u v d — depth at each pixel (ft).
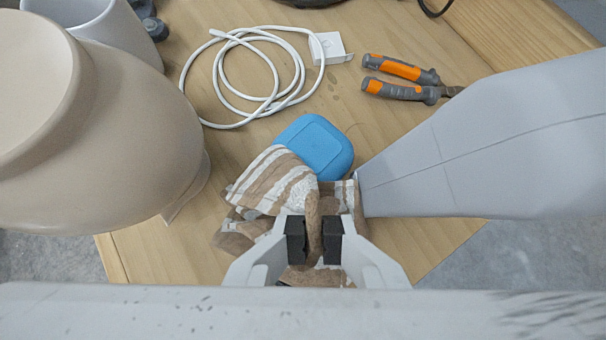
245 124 0.884
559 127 0.191
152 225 0.743
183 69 0.917
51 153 0.295
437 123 0.330
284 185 0.362
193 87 0.917
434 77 0.947
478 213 0.276
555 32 0.828
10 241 3.202
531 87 0.207
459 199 0.301
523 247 0.821
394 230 0.802
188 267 0.714
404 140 0.430
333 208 0.384
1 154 0.256
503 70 1.037
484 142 0.256
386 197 0.532
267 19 1.062
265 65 0.979
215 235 0.534
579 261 0.821
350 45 1.053
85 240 3.285
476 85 0.261
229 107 0.881
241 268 0.214
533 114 0.205
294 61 0.998
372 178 0.609
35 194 0.308
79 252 3.231
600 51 0.199
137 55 0.732
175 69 0.936
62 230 0.370
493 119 0.242
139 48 0.727
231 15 1.052
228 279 0.202
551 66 0.206
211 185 0.800
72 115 0.294
